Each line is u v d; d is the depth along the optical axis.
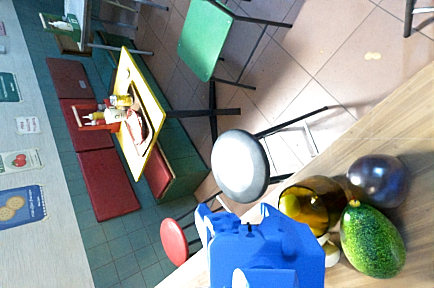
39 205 1.655
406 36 0.966
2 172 1.684
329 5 1.178
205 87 1.994
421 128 0.271
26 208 1.609
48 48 2.725
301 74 1.338
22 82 2.256
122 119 1.399
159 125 1.181
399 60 1.004
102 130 2.265
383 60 1.044
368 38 1.075
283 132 1.482
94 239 1.679
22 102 2.118
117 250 1.704
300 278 0.124
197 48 1.312
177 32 2.189
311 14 1.249
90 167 1.961
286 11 1.352
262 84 1.551
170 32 2.276
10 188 1.645
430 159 0.269
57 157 1.939
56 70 2.487
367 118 0.309
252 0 1.516
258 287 0.084
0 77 2.179
